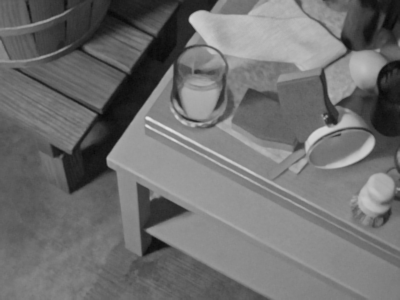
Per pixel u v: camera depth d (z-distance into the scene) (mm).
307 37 1326
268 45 1317
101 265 1675
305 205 1215
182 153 1289
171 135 1259
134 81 1880
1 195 1733
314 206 1206
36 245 1687
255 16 1337
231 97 1277
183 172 1333
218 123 1255
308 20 1338
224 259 1551
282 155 1234
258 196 1320
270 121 1224
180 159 1344
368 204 1159
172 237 1566
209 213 1304
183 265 1683
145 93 1866
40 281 1652
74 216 1721
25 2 1427
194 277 1672
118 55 1575
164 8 1631
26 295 1637
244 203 1313
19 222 1706
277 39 1322
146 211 1537
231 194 1319
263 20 1336
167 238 1565
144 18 1618
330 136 1169
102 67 1561
